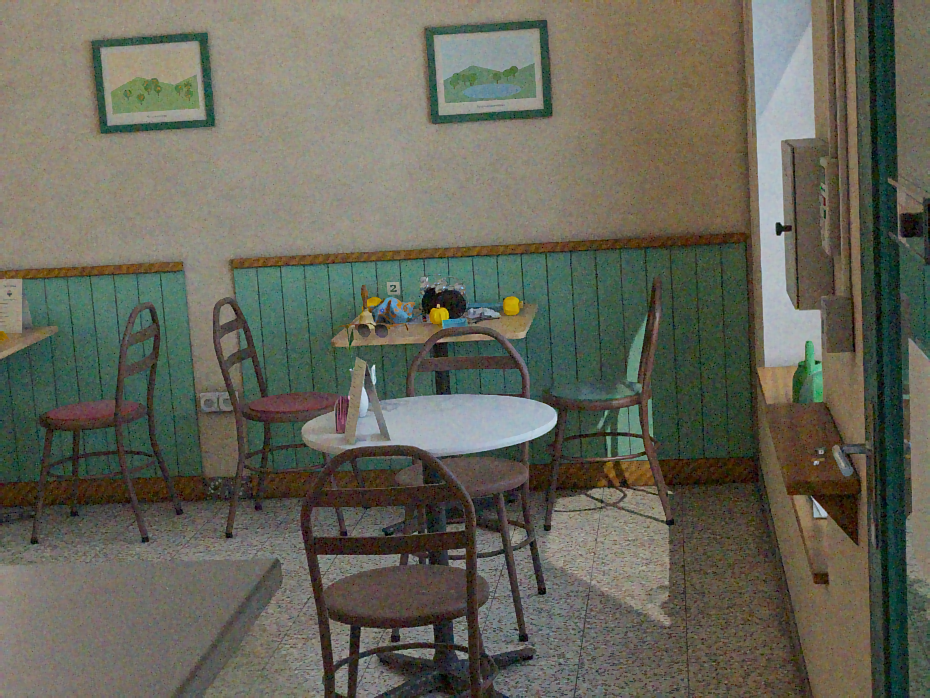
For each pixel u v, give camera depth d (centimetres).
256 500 660.3
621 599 525.4
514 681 462.6
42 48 660.6
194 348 673.8
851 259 278.0
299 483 676.1
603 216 645.0
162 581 108.2
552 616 513.8
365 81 647.4
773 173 565.8
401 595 395.5
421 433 434.6
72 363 679.7
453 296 617.6
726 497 634.9
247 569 109.6
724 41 628.5
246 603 103.0
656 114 636.1
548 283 650.7
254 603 104.5
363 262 658.1
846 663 319.5
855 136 263.9
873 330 252.8
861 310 266.3
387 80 646.3
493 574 559.4
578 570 557.6
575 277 649.0
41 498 633.0
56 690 90.0
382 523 630.5
